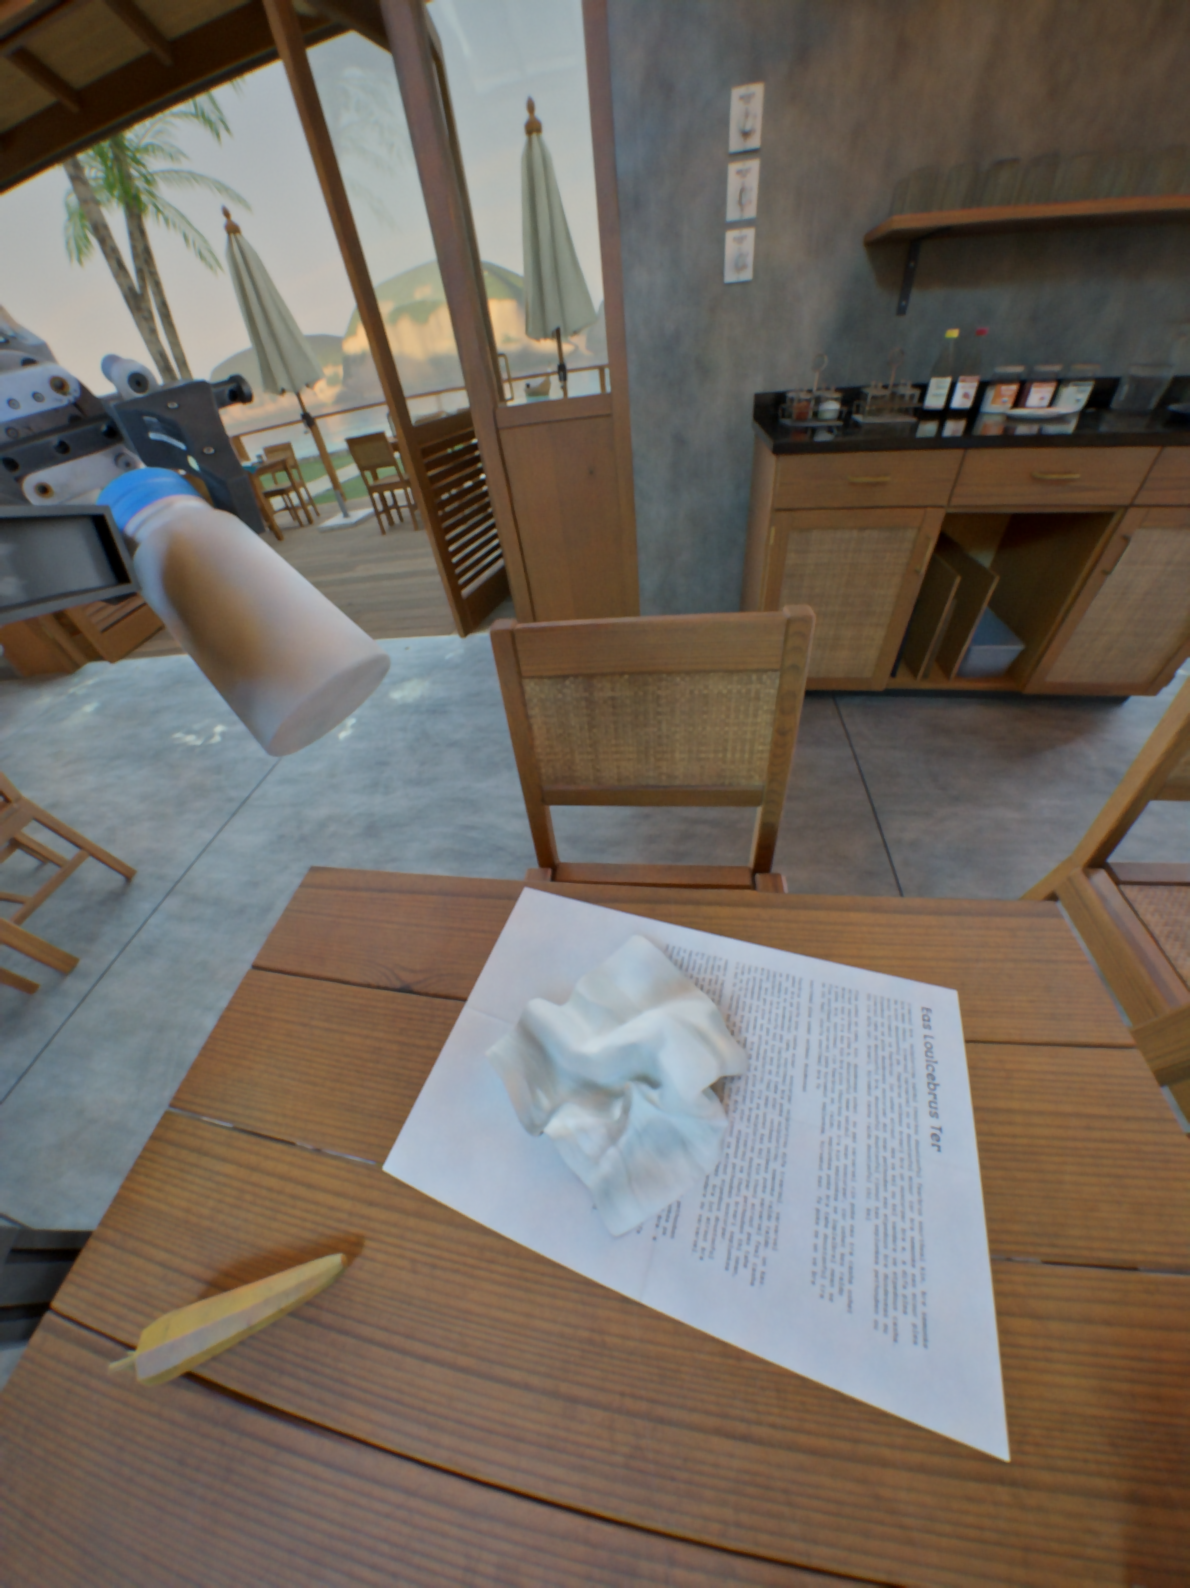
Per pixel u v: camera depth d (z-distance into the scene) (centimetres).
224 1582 18.1
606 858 139.4
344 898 47.5
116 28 158.3
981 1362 20.7
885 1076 30.8
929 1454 18.9
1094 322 120.0
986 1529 17.1
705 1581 17.2
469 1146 30.9
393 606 303.2
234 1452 21.2
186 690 258.6
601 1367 22.6
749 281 129.3
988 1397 19.8
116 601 15.3
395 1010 38.6
